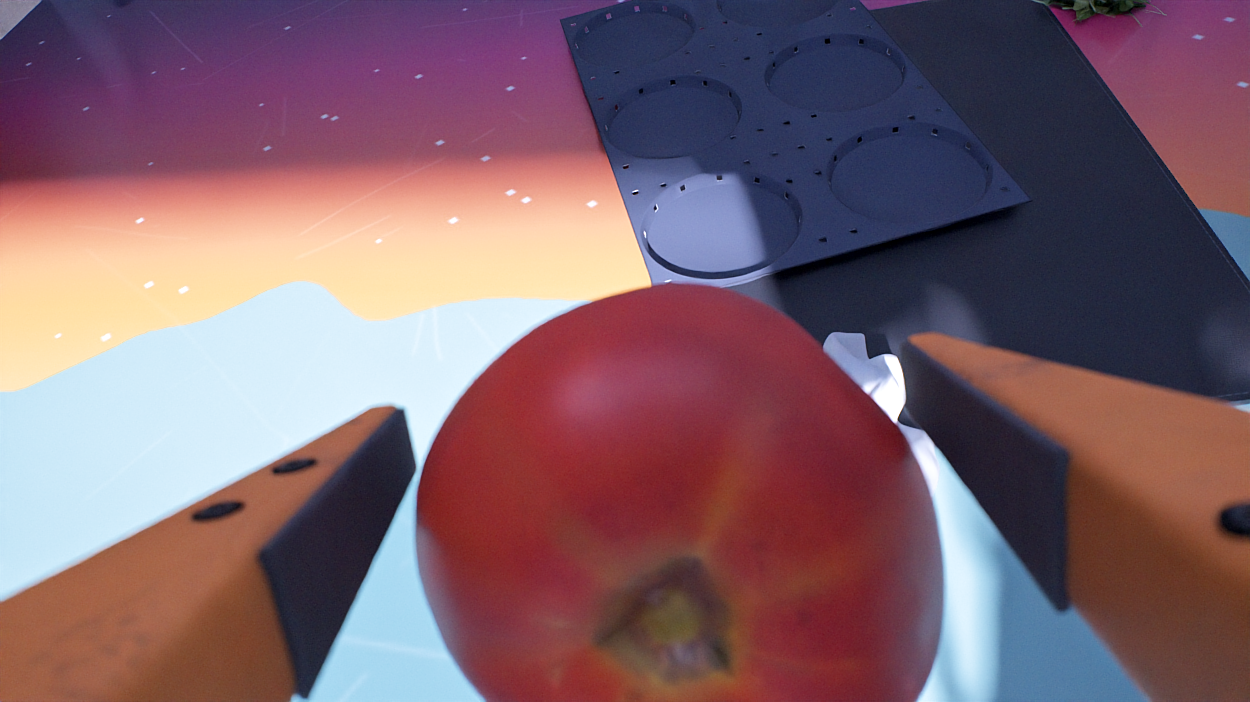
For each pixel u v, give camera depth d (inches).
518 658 3.63
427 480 3.88
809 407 3.57
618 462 3.35
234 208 26.96
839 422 3.62
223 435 20.89
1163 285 18.97
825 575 3.42
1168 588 2.22
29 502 20.52
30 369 23.65
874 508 3.54
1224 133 21.96
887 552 3.54
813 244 20.97
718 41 27.48
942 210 21.52
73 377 23.14
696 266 21.65
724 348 3.59
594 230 23.48
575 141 26.24
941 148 23.02
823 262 21.10
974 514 16.44
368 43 32.45
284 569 2.90
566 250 23.14
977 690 14.41
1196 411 2.80
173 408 21.76
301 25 34.39
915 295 19.95
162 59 34.58
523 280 22.66
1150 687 2.38
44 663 2.17
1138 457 2.52
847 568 3.44
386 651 16.60
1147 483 2.39
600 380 3.48
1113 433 2.72
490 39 31.10
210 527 3.01
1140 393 3.05
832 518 3.44
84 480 20.69
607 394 3.44
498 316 21.96
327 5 35.16
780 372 3.62
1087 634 14.68
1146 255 19.59
